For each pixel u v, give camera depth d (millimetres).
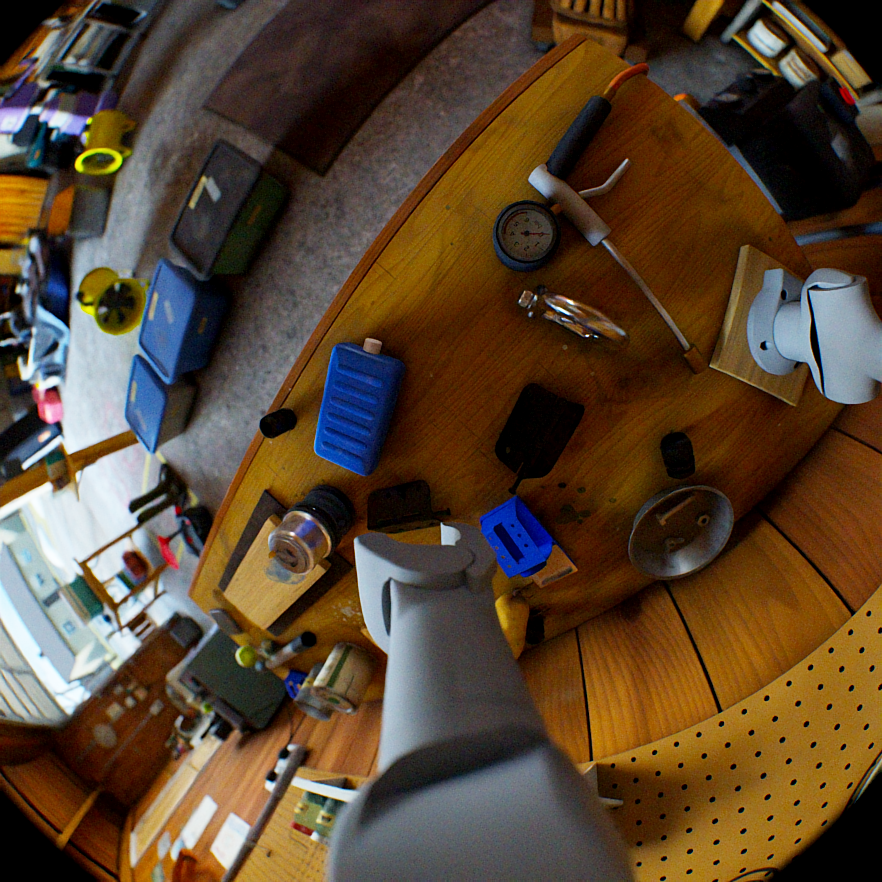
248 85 972
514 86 231
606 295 290
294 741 753
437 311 339
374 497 431
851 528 155
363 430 370
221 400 1625
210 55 899
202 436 1769
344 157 1057
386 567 182
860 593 108
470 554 185
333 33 810
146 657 2428
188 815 544
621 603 404
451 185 289
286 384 419
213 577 669
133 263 1503
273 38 838
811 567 184
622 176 243
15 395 2324
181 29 775
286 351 1415
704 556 320
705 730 157
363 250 1178
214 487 1897
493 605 157
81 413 2308
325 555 405
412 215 309
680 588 336
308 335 1360
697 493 324
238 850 298
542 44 668
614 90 193
